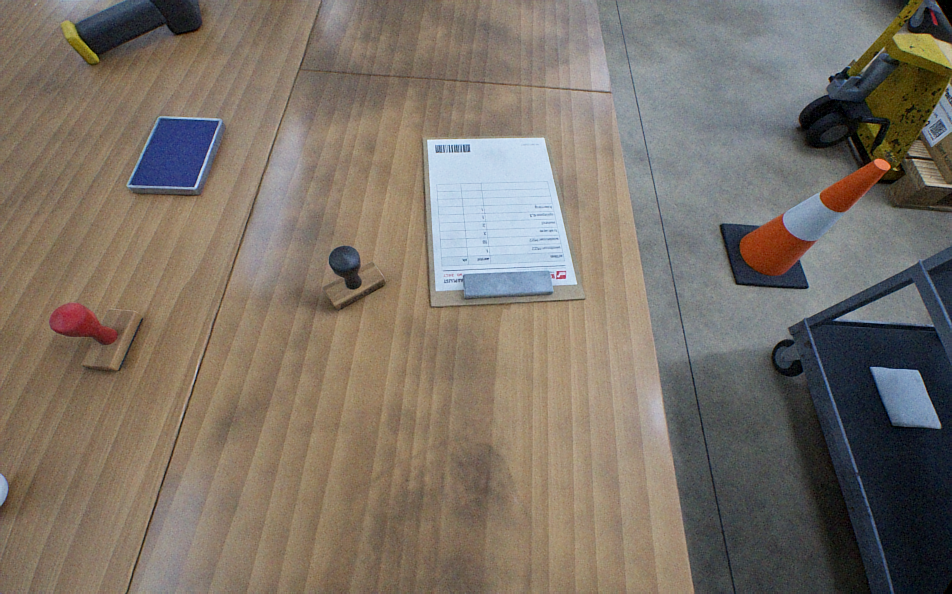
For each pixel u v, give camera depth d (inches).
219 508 12.97
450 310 16.32
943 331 35.07
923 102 63.72
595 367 15.61
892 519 41.14
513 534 13.07
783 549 46.60
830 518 48.24
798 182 71.15
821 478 50.14
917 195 66.84
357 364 15.20
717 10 92.71
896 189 69.33
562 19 25.09
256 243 17.20
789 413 53.44
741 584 44.92
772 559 46.11
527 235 17.88
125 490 13.05
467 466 13.88
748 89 81.27
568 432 14.53
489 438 14.31
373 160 19.45
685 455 50.53
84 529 12.53
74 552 12.26
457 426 14.43
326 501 13.21
